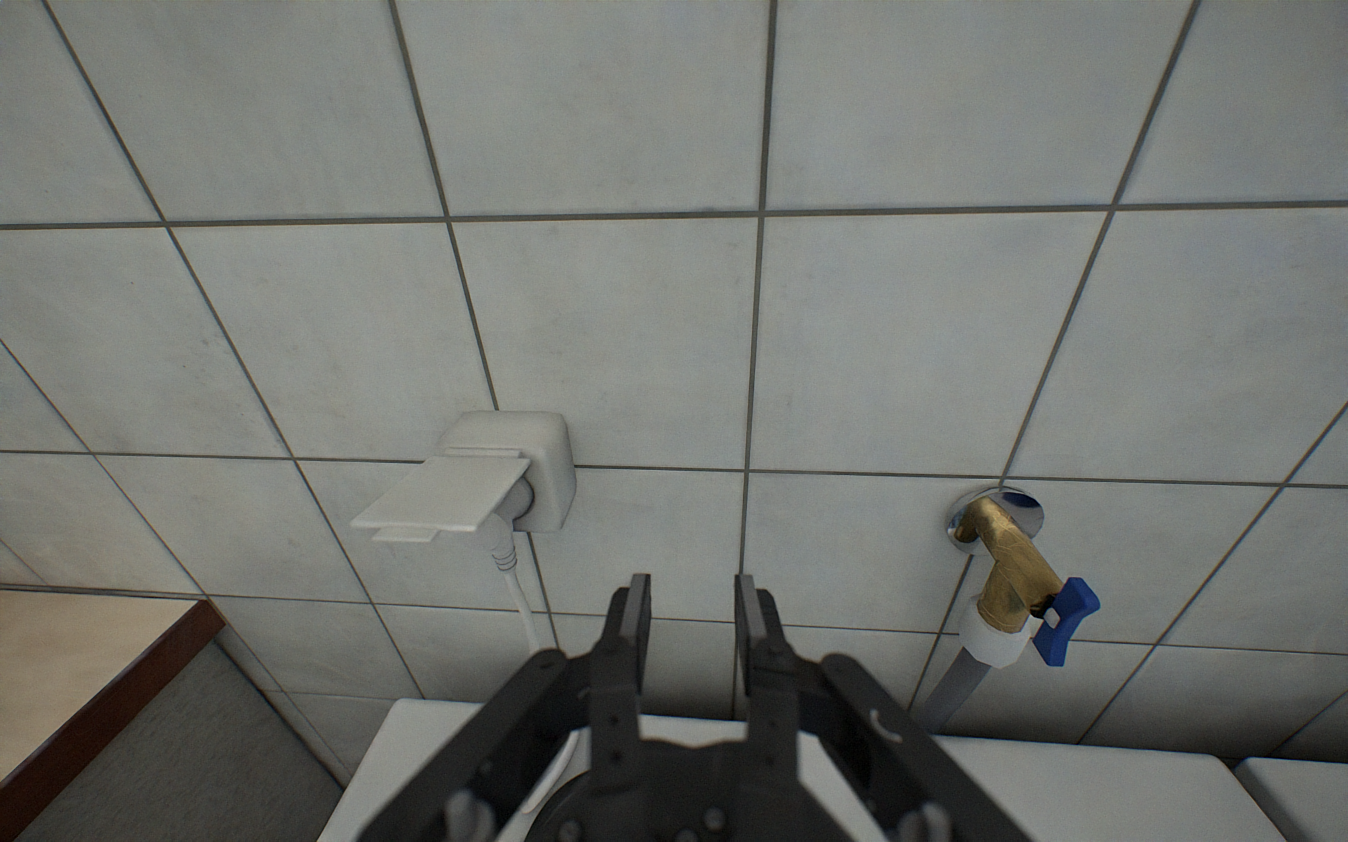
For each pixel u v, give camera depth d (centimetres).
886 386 24.4
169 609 37.6
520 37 18.2
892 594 32.1
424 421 27.8
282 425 28.8
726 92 18.5
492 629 37.8
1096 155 18.6
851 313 22.6
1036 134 18.4
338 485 31.1
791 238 21.1
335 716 47.4
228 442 29.9
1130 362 22.7
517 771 11.5
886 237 20.8
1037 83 17.6
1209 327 21.6
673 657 37.8
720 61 18.1
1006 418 24.8
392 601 37.0
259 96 19.9
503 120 19.6
